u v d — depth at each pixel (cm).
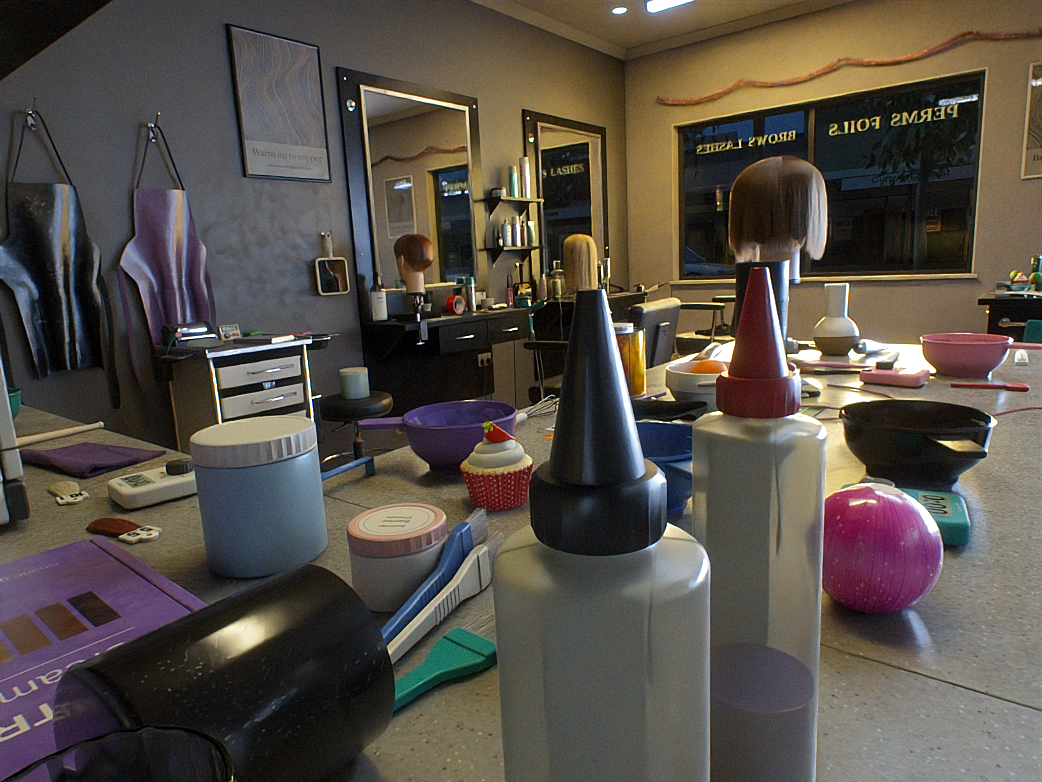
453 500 64.4
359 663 28.0
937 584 44.0
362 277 343.1
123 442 94.5
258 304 301.7
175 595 43.2
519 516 59.5
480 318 366.3
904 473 61.4
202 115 276.3
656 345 294.3
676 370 99.4
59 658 36.6
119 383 259.3
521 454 61.9
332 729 26.6
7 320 230.3
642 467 14.5
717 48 479.4
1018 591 42.6
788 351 139.9
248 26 288.6
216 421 241.6
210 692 23.8
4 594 44.5
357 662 28.0
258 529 49.3
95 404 253.4
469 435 69.2
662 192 524.6
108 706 22.4
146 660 24.0
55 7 25.5
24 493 62.4
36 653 37.2
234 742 23.4
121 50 251.3
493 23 407.1
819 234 149.7
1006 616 39.9
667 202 523.4
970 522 53.4
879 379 106.3
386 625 38.9
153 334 264.4
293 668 26.0
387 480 71.5
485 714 33.6
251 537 49.3
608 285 483.1
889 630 39.1
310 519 52.0
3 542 59.6
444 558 44.3
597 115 502.2
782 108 467.5
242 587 48.6
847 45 428.4
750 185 148.7
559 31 455.4
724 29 471.6
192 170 274.8
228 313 291.2
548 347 294.3
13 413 105.4
